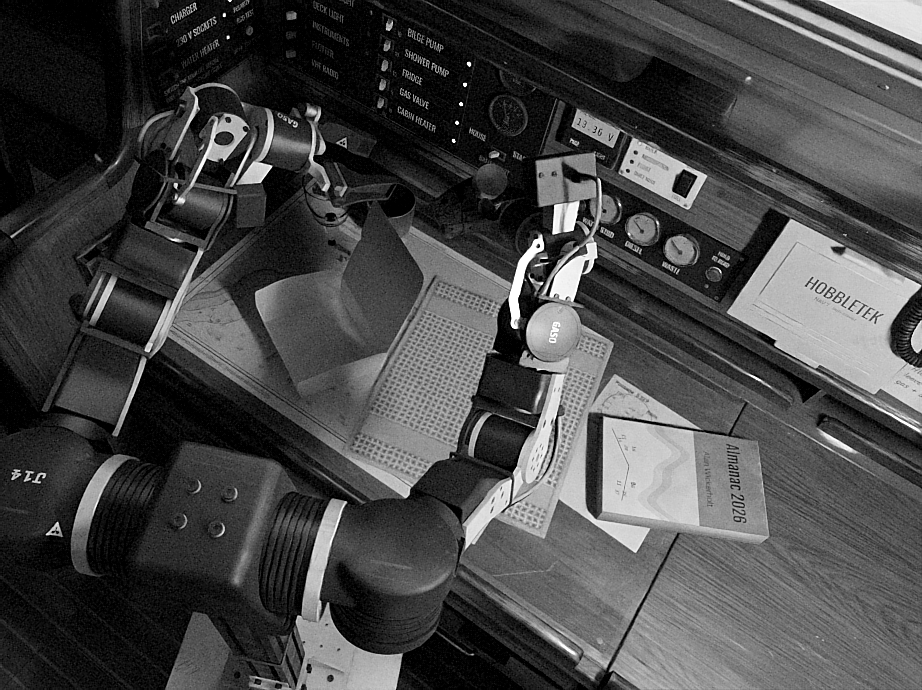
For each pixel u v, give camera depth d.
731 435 1.147
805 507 1.094
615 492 1.036
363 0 1.048
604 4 0.531
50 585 1.718
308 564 0.601
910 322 0.847
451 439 1.087
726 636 0.980
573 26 0.586
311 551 0.603
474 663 1.723
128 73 0.985
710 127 0.541
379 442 1.072
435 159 1.146
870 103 0.455
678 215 0.983
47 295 1.089
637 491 1.040
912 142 0.450
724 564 1.033
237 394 1.096
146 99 1.051
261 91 1.255
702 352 1.201
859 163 0.530
